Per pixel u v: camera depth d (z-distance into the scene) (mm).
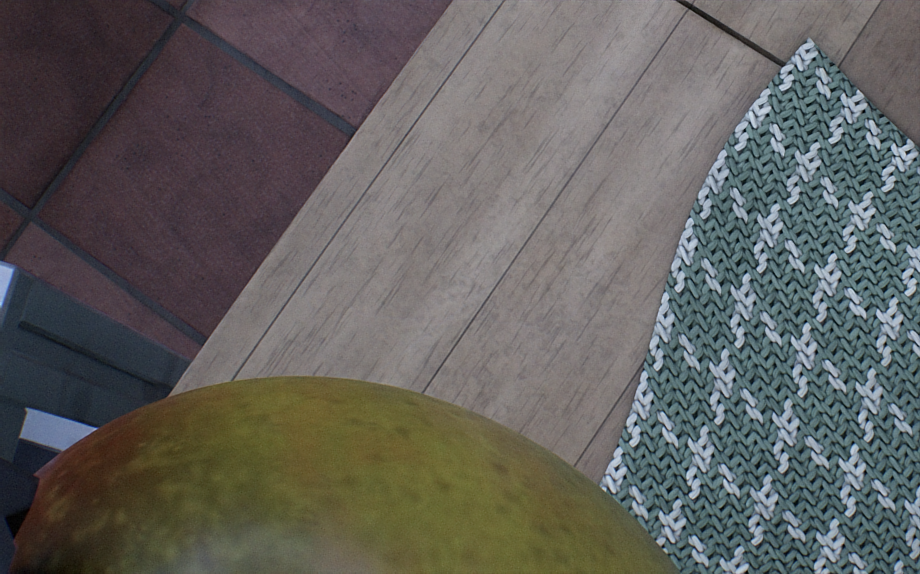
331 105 1354
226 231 1321
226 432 127
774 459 414
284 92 1356
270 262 420
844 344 423
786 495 412
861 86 443
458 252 424
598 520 135
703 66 441
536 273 424
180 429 129
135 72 1352
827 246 429
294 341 415
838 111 439
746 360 420
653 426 414
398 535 119
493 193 428
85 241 1311
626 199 430
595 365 419
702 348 420
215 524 117
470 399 414
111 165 1329
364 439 128
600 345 420
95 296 1299
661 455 412
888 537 411
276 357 413
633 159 433
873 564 409
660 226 429
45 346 540
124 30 1359
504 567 121
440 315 419
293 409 132
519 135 433
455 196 428
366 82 1361
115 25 1359
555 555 125
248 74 1357
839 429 417
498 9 442
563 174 431
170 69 1354
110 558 116
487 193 428
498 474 131
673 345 420
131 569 114
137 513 119
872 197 433
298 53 1364
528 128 434
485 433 138
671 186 432
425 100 434
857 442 416
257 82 1356
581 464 412
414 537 119
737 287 425
